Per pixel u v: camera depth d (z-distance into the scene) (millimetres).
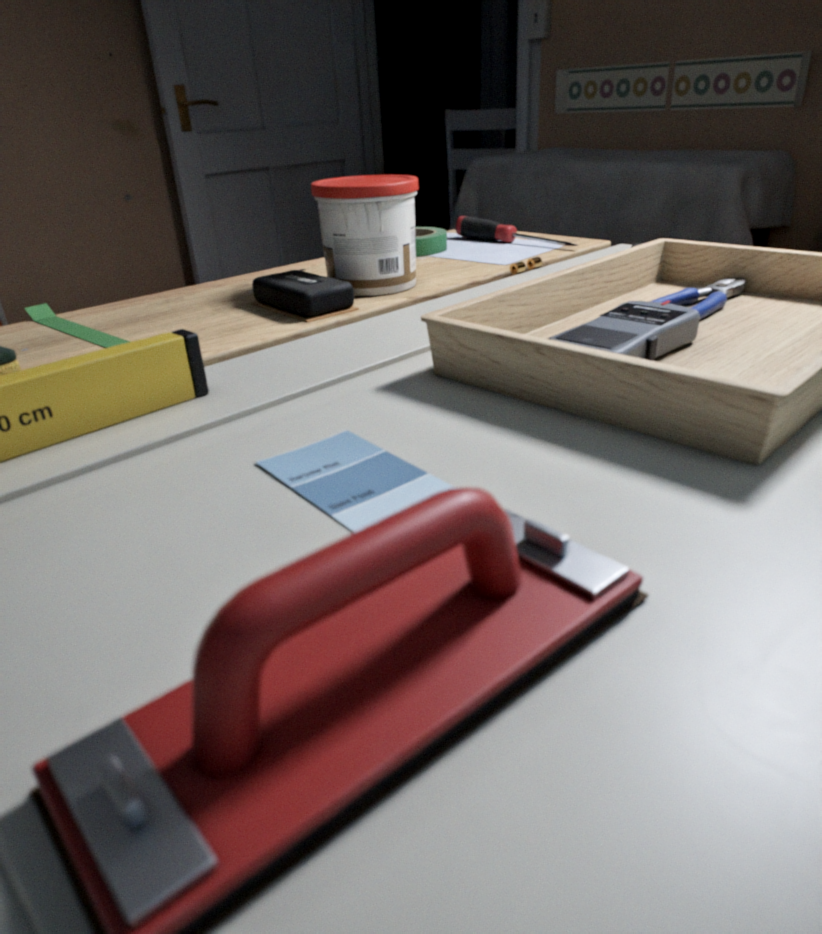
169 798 213
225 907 199
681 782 231
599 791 229
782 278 725
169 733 240
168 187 2744
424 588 305
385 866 209
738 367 552
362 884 205
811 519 367
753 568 331
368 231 770
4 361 559
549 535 313
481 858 210
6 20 2226
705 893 198
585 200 1996
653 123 2245
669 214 1846
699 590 318
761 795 225
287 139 2903
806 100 1937
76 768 224
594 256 969
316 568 227
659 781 231
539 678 272
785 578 324
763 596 313
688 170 1775
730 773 233
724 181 1721
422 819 222
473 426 488
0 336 723
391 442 471
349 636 280
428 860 210
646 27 2156
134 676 284
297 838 207
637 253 760
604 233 1978
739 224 1738
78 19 2363
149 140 2641
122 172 2608
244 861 198
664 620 301
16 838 222
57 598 332
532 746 246
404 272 811
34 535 384
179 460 460
